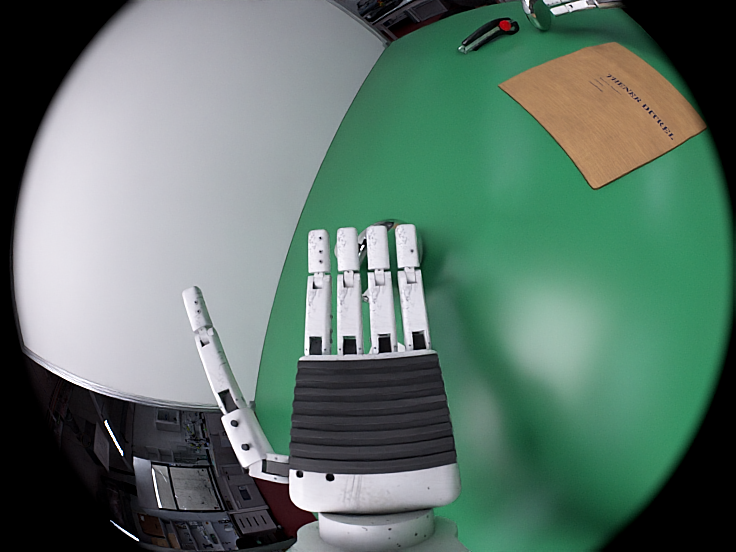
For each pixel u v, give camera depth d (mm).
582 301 122
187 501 1258
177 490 1343
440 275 229
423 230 257
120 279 257
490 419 150
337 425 79
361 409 85
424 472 63
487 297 187
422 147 288
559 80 132
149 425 2385
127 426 1756
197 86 258
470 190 221
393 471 63
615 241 104
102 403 1044
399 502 53
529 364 143
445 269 226
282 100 408
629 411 56
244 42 270
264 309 534
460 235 221
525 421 127
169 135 265
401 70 392
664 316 54
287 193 500
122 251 253
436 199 253
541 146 163
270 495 2005
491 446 138
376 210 327
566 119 134
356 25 418
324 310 129
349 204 385
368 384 94
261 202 464
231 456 2792
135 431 1859
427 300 233
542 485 83
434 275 234
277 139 439
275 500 1872
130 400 251
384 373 97
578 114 121
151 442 2002
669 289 53
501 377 157
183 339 391
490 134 211
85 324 171
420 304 129
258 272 502
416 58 363
